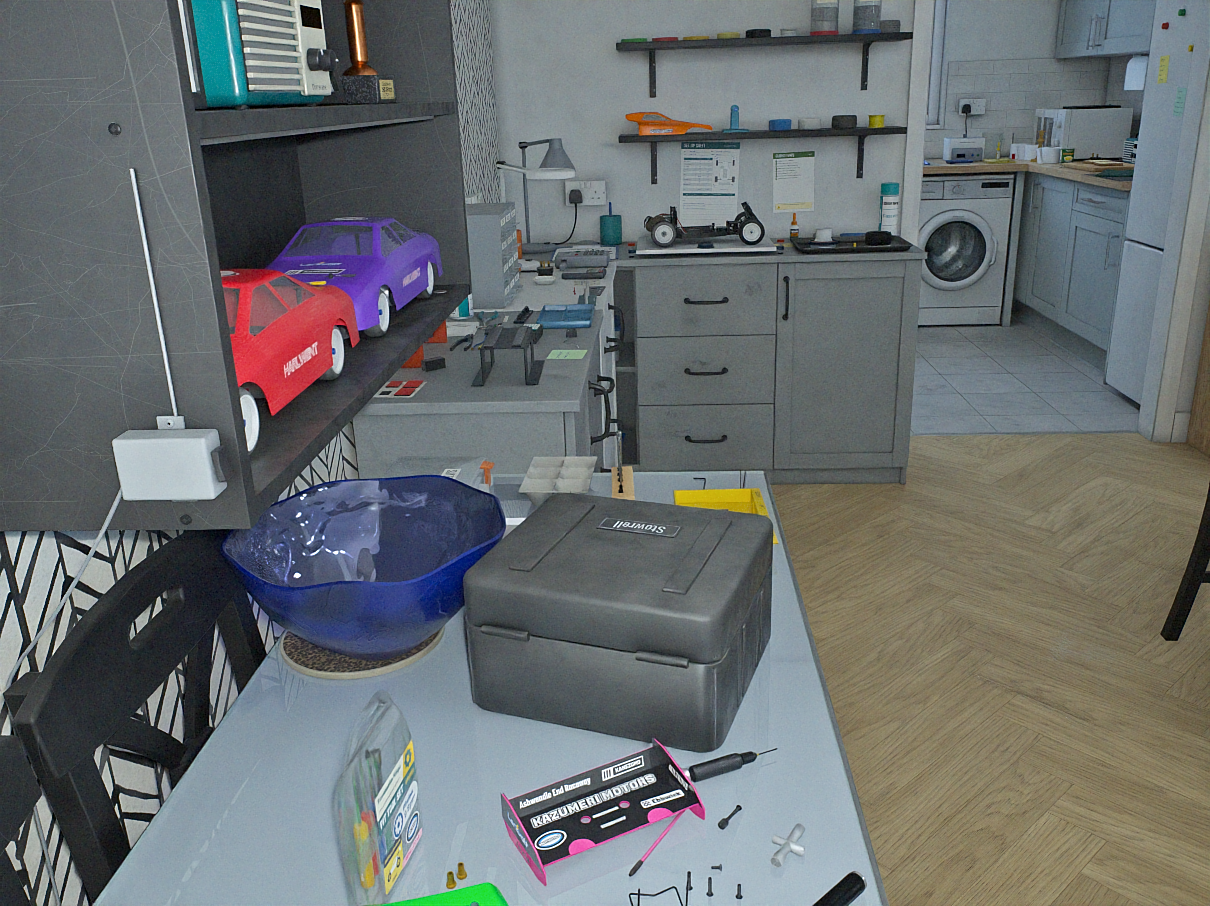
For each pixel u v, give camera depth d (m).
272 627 1.515
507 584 0.990
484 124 3.404
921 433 4.100
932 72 5.987
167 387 0.746
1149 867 1.817
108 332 0.735
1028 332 5.696
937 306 5.840
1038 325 5.664
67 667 0.857
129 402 0.752
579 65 3.585
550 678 1.001
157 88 0.677
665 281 3.378
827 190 3.683
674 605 0.937
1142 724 2.218
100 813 0.885
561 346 2.220
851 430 3.524
